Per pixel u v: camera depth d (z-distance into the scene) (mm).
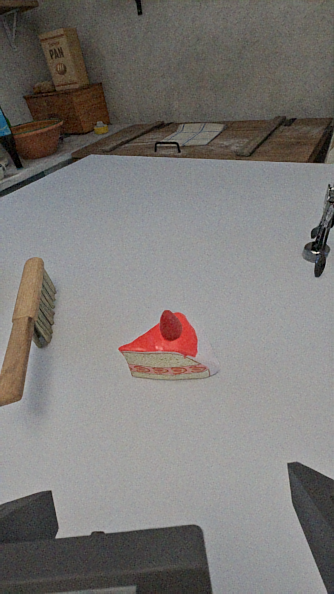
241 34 1141
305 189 614
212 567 195
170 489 233
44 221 687
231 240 503
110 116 1731
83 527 222
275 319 352
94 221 646
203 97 1372
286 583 184
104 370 332
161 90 1460
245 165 779
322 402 268
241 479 231
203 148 1057
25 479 254
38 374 341
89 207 713
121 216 645
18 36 1555
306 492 80
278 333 336
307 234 483
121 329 377
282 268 425
